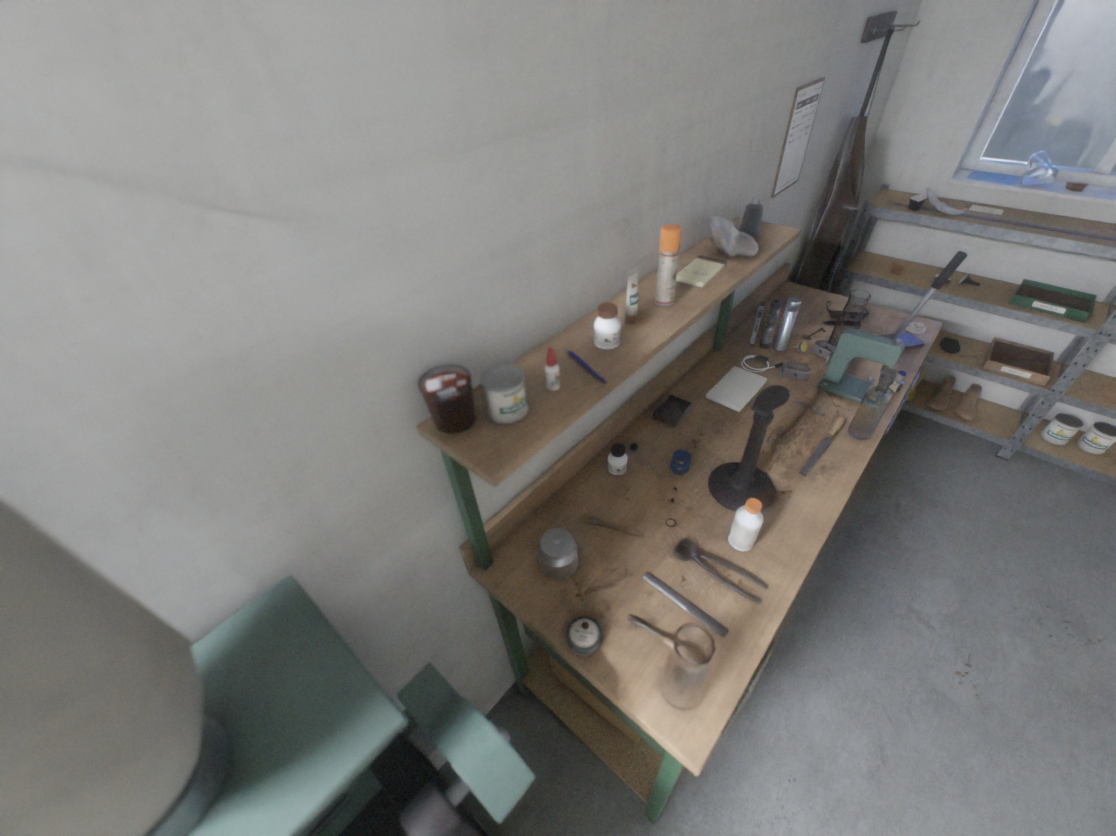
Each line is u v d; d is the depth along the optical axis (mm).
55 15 373
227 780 546
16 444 459
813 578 2035
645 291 1155
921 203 2164
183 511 603
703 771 1557
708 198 1310
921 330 1781
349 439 747
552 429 809
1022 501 2273
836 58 1576
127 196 446
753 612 1026
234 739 576
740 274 1197
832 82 1637
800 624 1894
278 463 673
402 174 635
